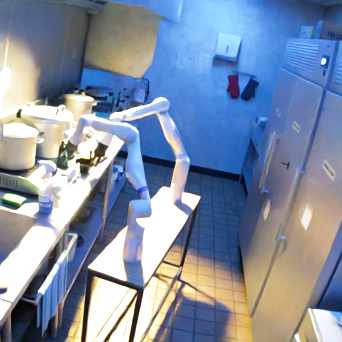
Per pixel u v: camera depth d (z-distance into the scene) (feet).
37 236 5.981
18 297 4.683
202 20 16.897
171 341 8.401
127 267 6.592
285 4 16.286
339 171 5.644
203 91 17.914
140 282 6.263
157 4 6.958
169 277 10.773
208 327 9.051
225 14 16.713
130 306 9.326
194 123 18.421
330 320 5.149
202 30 17.041
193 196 9.952
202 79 17.745
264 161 11.148
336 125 6.099
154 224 8.211
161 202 9.282
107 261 6.644
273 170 9.907
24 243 5.722
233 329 9.103
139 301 6.279
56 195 7.344
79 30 12.957
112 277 6.291
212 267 11.631
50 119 8.157
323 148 6.542
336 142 5.978
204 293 10.337
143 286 6.177
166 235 7.870
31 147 7.334
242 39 16.998
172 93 18.073
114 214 13.668
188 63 17.569
